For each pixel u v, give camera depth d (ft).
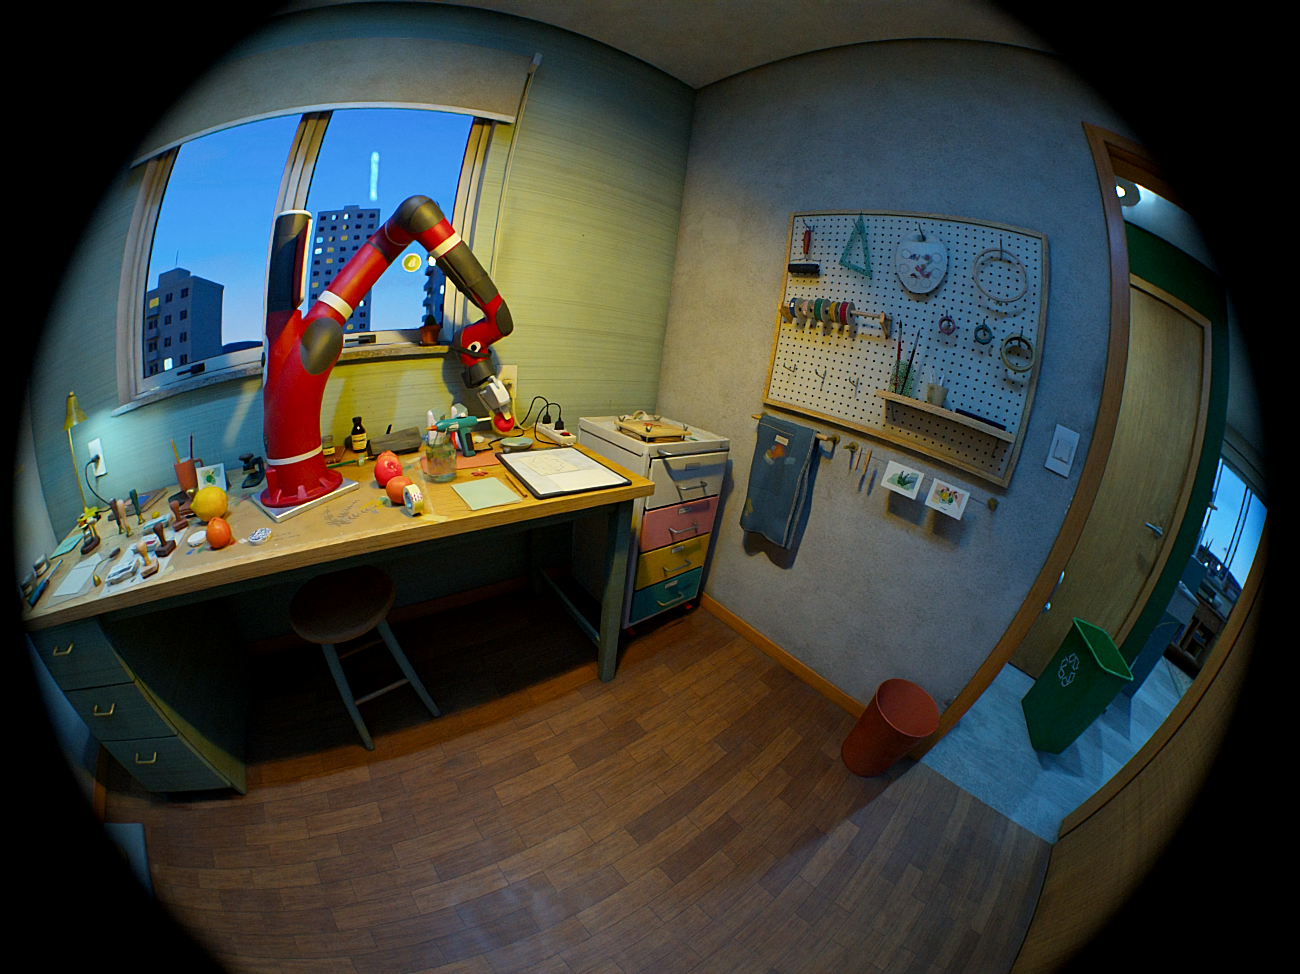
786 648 4.314
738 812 2.553
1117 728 1.900
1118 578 2.395
